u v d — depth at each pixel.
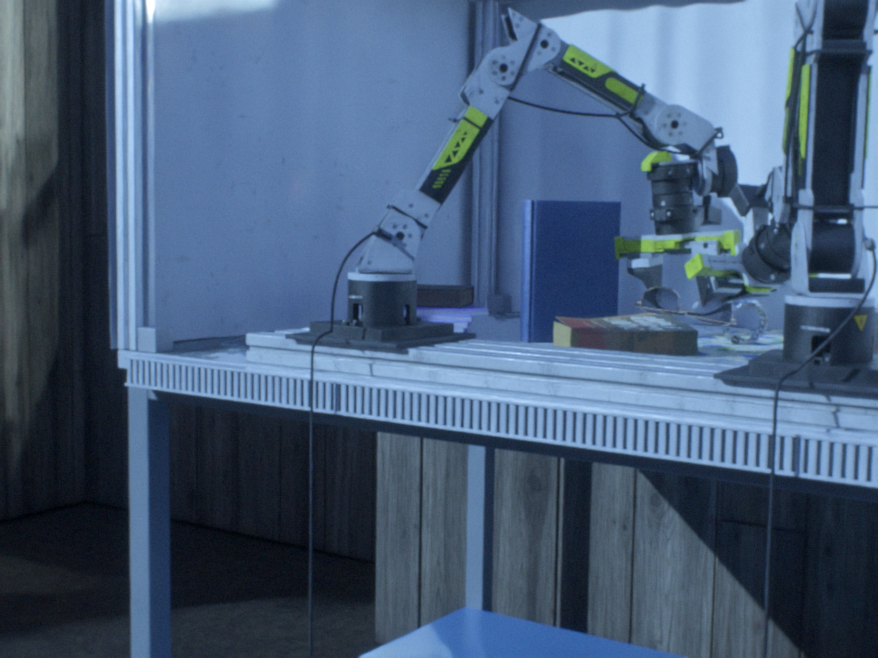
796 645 2.494
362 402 1.535
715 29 2.343
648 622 2.675
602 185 2.487
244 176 2.040
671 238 1.670
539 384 1.434
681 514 2.615
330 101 2.218
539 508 2.809
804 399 1.257
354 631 3.223
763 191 1.573
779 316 2.303
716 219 1.750
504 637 2.485
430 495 2.975
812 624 2.471
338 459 3.863
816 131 1.331
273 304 2.135
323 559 3.883
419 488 2.992
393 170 2.391
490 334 2.134
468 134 1.613
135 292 1.796
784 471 1.231
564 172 2.551
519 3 2.572
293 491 3.977
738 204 1.577
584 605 2.761
